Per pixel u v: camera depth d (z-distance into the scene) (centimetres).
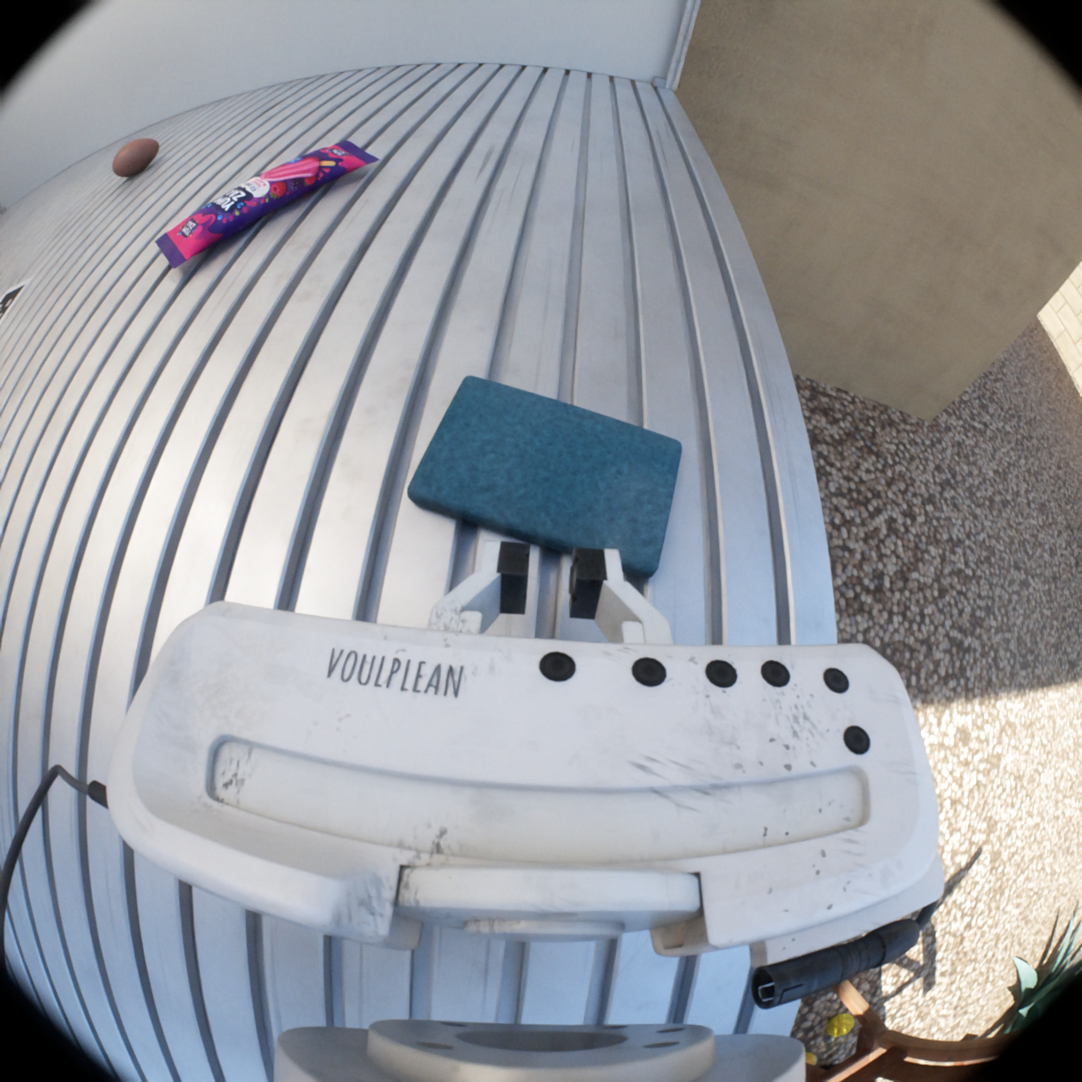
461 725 9.1
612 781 8.4
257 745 8.1
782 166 74.7
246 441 20.9
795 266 98.9
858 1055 27.1
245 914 12.6
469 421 21.0
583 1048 5.6
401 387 22.9
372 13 41.0
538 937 6.8
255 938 12.8
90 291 25.7
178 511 19.2
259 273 26.8
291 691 9.1
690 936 7.4
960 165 54.0
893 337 109.6
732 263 30.6
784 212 85.6
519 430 21.0
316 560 19.0
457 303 25.7
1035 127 30.1
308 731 8.5
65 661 15.1
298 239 27.8
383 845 6.9
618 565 14.8
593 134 39.2
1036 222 53.1
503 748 8.8
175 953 10.5
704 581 20.4
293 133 37.6
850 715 9.5
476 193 31.3
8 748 12.0
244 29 36.6
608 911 5.5
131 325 23.8
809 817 7.8
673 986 13.0
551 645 11.0
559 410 21.7
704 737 9.2
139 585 17.4
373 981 12.1
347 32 43.8
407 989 12.2
